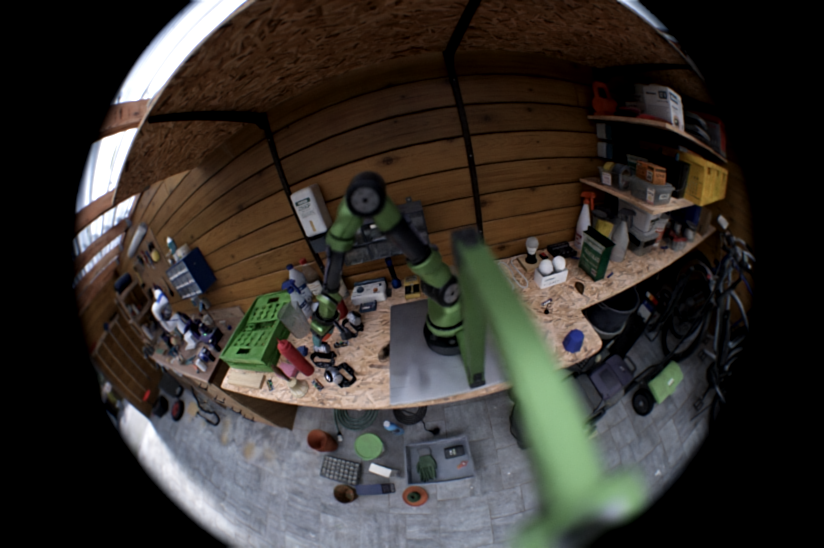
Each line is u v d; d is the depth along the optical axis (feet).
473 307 0.934
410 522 1.747
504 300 0.465
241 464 2.480
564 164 2.453
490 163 2.530
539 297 2.342
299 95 1.863
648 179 1.281
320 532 1.305
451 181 2.637
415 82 1.929
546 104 1.993
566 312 2.012
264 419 3.222
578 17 0.464
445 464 2.845
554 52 1.354
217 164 2.136
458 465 2.747
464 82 1.920
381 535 1.446
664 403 1.550
